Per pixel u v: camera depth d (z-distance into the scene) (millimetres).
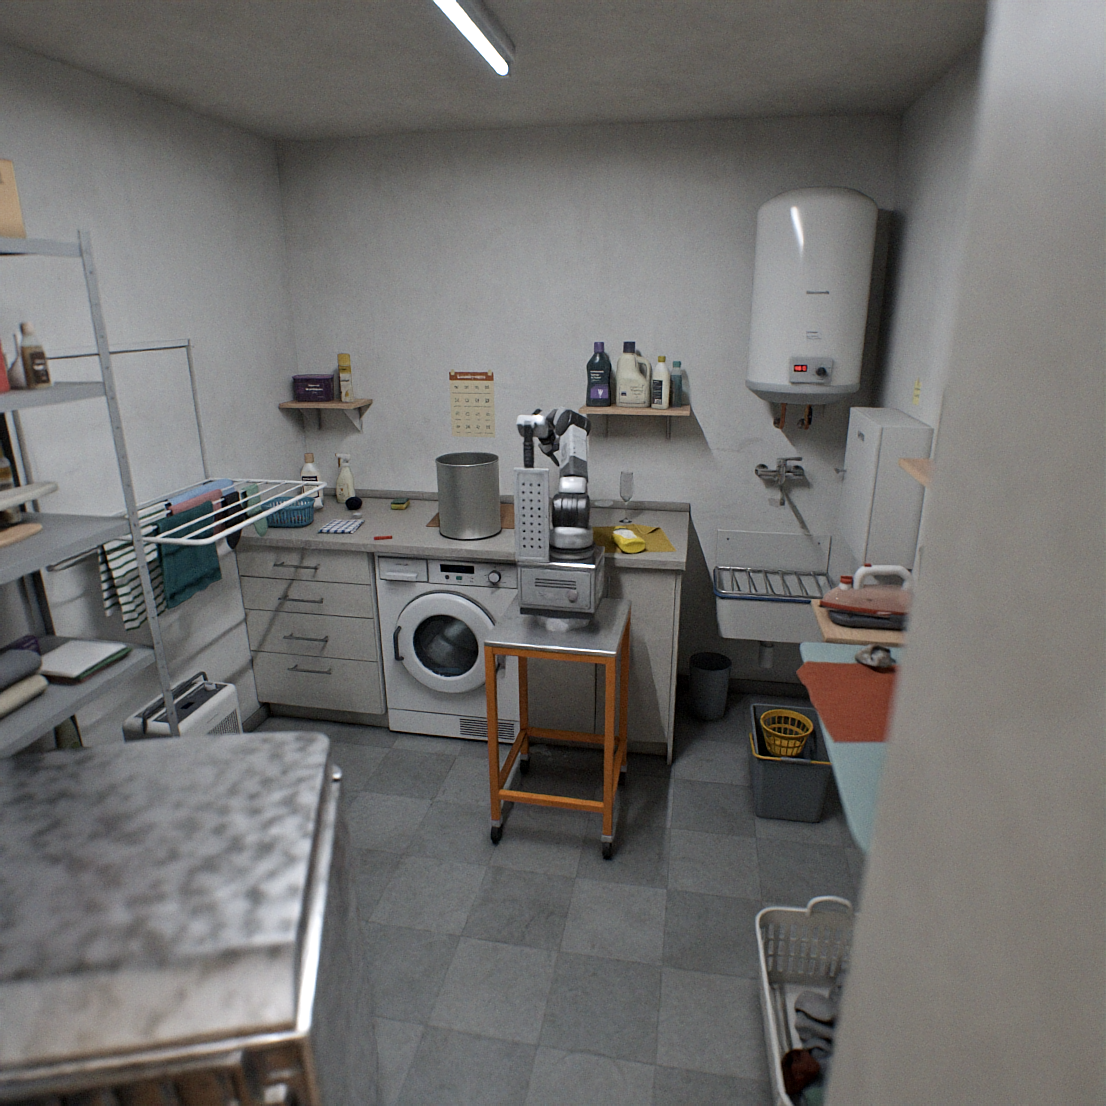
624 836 2592
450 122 2876
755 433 3183
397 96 2508
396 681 3134
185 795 1281
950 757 536
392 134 3066
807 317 2591
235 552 3068
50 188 2071
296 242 3290
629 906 2283
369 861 2473
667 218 2983
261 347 3169
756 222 2712
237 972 957
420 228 3173
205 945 974
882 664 1890
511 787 2862
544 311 3187
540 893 2337
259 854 1142
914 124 2556
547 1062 1797
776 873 2412
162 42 1938
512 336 3246
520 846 2545
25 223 2000
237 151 2912
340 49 2033
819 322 2588
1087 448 369
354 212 3203
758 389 2781
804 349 2625
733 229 2951
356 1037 1399
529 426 2203
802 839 2567
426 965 2073
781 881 2377
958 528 547
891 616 2131
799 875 2402
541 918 2239
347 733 3226
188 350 2694
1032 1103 376
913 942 587
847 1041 771
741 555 3348
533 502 2270
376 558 2974
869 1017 696
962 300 560
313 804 1260
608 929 2197
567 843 2558
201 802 1263
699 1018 1910
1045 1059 368
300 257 3308
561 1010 1936
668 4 1740
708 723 3298
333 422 3526
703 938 2162
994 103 507
